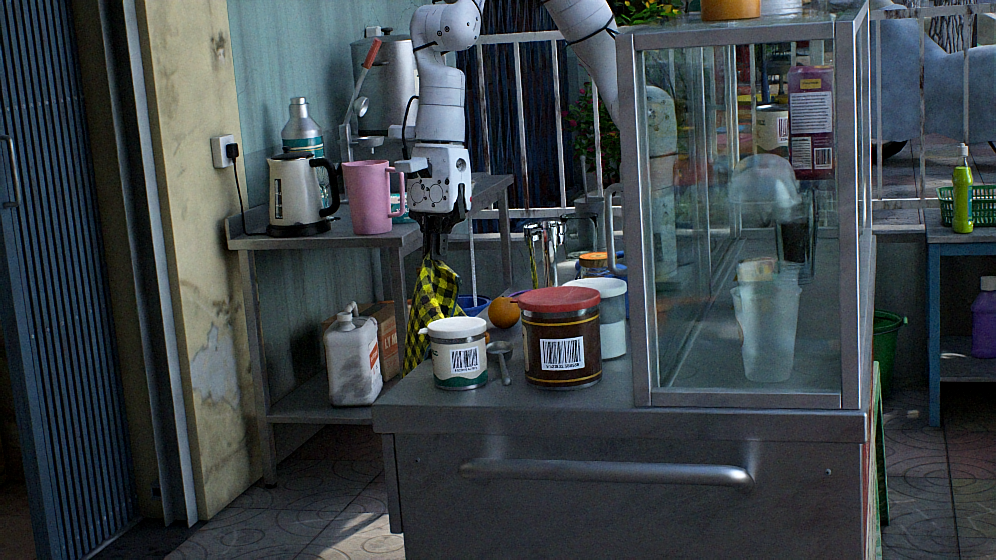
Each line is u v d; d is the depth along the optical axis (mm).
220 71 3829
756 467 1684
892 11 4380
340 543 3516
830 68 1908
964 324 4490
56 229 3424
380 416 1796
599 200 2789
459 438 1785
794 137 1894
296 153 3769
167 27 3551
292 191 3742
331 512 3735
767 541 1701
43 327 3374
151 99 3502
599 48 2289
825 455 1657
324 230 3789
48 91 3406
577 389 1799
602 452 1735
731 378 1798
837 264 2442
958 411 4194
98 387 3598
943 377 4032
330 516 3706
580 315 1780
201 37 3725
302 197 3749
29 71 3335
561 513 1769
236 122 3920
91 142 3578
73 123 3499
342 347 3887
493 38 4757
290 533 3607
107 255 3640
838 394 1636
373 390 3936
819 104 1877
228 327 3860
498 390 1820
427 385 1867
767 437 1659
